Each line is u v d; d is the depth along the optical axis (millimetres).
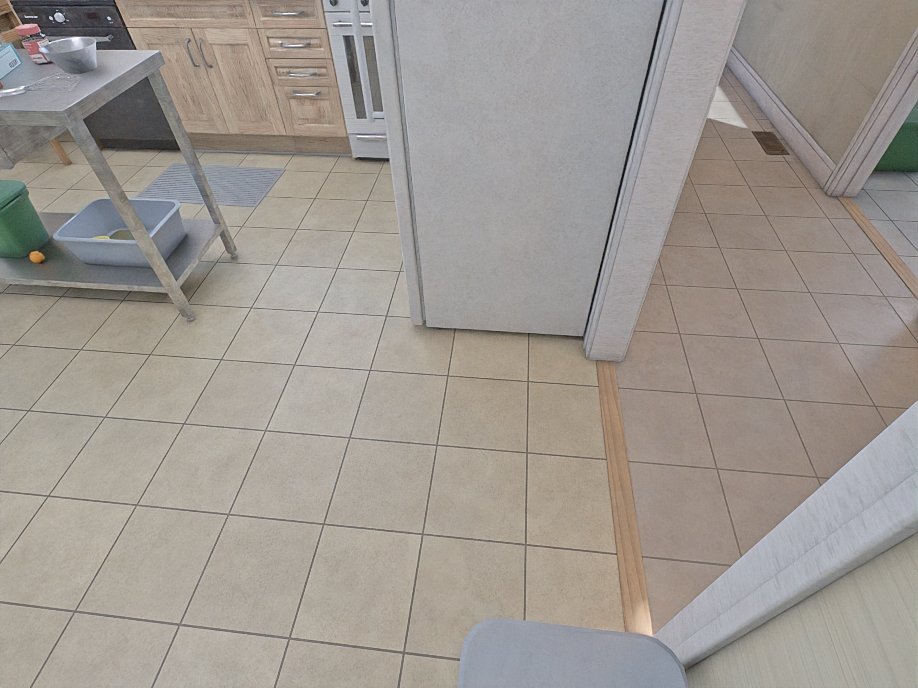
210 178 2951
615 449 1626
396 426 1714
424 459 1622
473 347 1961
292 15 2482
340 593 1346
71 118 1451
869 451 431
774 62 3339
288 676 1218
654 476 1561
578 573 1366
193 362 1943
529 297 1820
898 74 2224
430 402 1781
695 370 1853
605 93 1277
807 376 1820
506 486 1550
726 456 1603
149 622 1308
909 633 391
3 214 1970
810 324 2003
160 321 2109
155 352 1985
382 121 2810
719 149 3057
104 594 1359
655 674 688
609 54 1211
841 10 2669
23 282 2026
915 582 389
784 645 552
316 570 1389
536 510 1494
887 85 2279
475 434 1683
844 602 464
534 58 1236
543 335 1997
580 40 1196
